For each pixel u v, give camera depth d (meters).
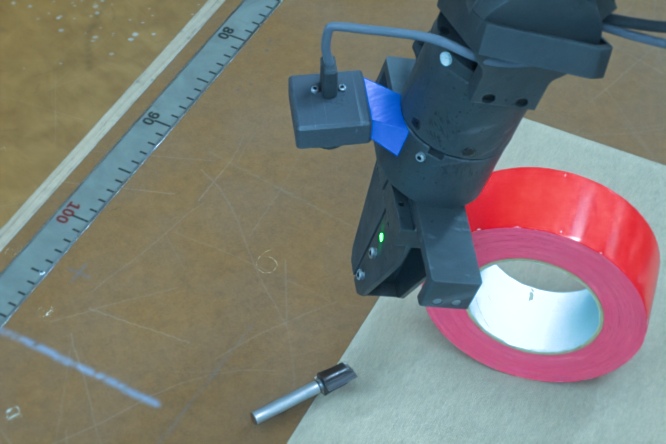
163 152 1.157
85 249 1.098
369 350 1.041
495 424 1.004
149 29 2.607
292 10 1.256
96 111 2.485
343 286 1.077
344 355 1.039
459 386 1.023
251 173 1.144
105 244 1.101
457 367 1.032
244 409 1.013
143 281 1.080
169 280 1.080
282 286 1.077
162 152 1.157
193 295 1.072
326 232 1.108
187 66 1.214
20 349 1.043
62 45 2.582
